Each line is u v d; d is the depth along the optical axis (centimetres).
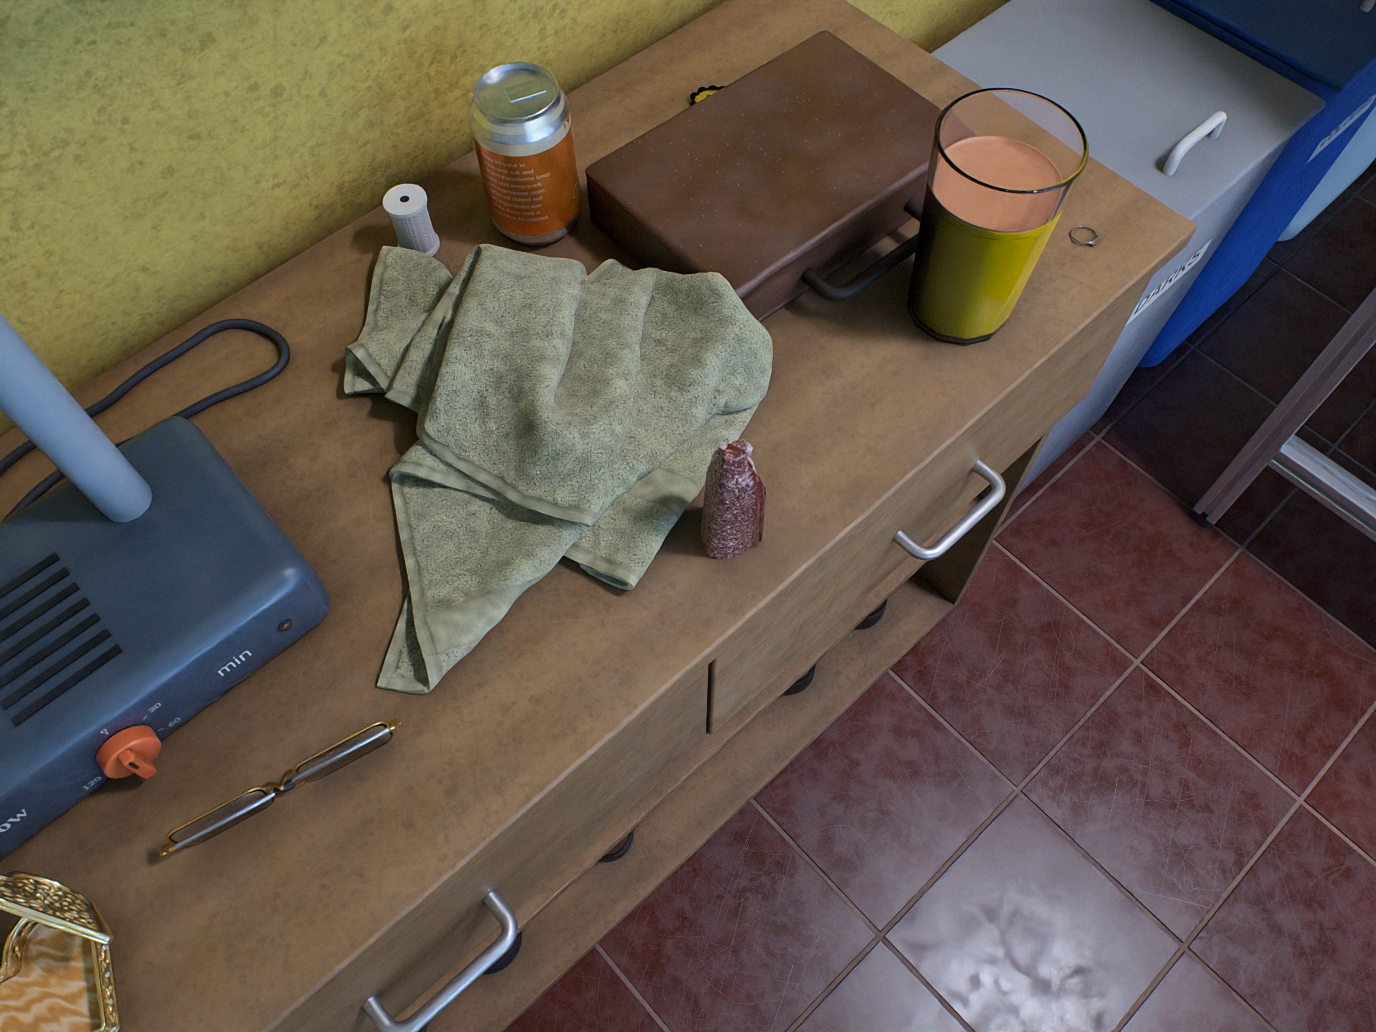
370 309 72.0
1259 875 126.7
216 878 54.2
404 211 71.1
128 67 59.3
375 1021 60.8
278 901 53.7
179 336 71.8
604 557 61.8
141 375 69.5
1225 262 141.7
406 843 55.1
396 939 57.3
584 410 61.7
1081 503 152.4
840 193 71.0
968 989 120.9
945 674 139.8
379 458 66.8
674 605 61.7
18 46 54.5
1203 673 139.5
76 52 56.8
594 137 81.0
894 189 71.5
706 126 74.3
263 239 74.0
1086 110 109.7
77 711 52.0
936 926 124.3
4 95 55.6
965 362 70.2
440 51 73.9
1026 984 121.1
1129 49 114.6
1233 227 135.0
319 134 71.5
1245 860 127.6
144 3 57.6
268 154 69.7
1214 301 160.0
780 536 63.9
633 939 123.8
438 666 58.3
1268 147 107.0
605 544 62.3
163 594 55.0
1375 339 111.9
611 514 63.3
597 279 72.5
